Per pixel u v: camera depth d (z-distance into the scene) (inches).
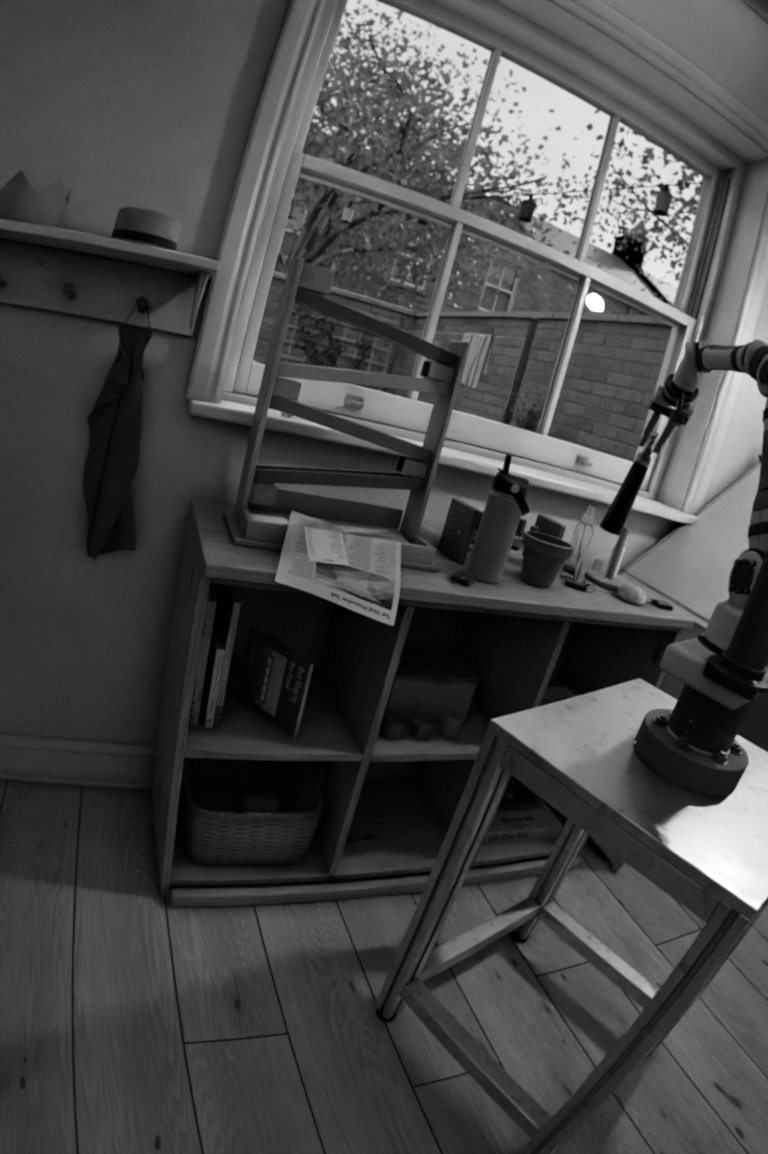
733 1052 40.56
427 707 54.46
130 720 56.08
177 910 45.40
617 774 30.58
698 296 69.16
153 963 39.85
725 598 58.44
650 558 68.52
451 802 61.61
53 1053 30.32
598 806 28.05
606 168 60.10
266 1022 37.84
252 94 40.87
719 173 64.74
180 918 44.72
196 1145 27.69
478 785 34.28
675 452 72.36
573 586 53.80
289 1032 37.52
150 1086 30.58
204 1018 36.74
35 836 47.51
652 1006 24.72
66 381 44.21
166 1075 31.69
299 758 45.62
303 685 45.91
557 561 50.24
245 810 54.84
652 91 54.76
